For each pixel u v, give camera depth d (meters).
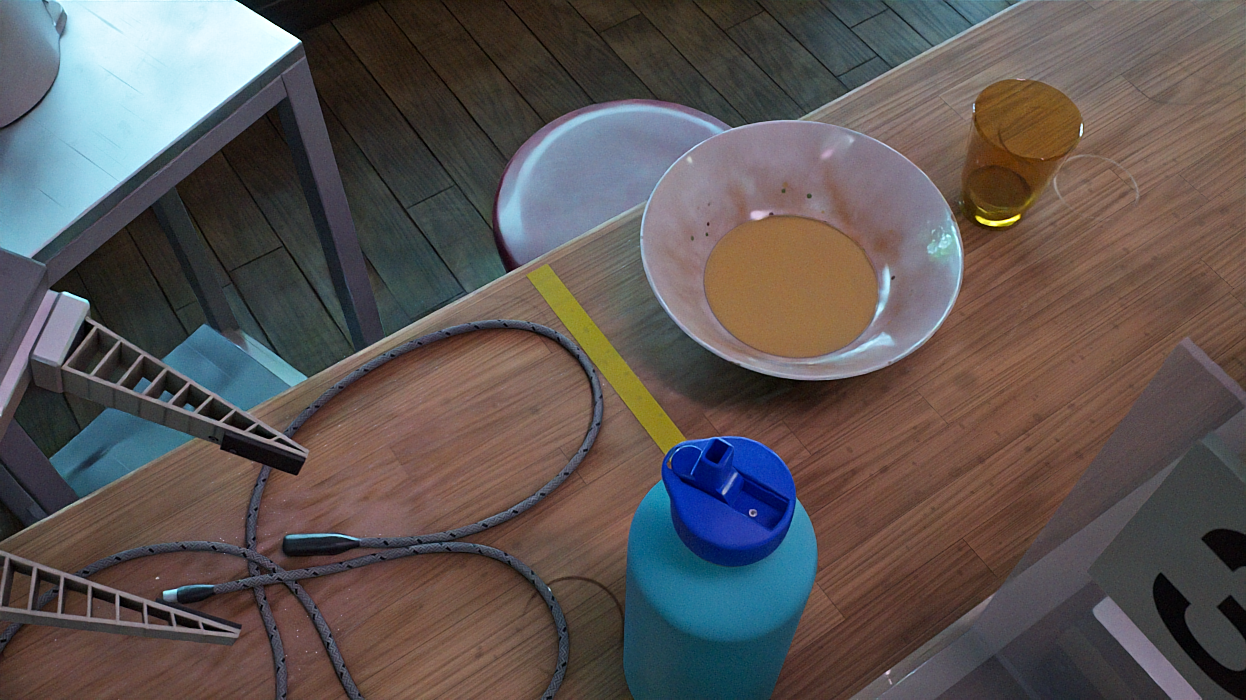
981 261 0.870
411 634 0.719
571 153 1.300
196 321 1.913
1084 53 0.982
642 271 0.862
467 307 0.844
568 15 2.289
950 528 0.759
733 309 0.816
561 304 0.846
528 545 0.750
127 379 0.463
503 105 2.166
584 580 0.738
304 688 0.702
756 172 0.850
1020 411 0.805
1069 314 0.846
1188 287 0.860
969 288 0.857
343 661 0.707
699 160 0.831
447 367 0.818
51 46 0.984
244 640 0.717
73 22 1.017
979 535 0.757
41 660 0.708
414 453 0.783
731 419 0.799
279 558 0.744
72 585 0.441
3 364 0.435
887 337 0.782
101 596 0.446
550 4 2.304
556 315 0.841
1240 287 0.860
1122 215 0.894
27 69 0.952
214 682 0.703
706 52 2.241
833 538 0.755
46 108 0.965
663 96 2.182
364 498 0.766
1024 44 0.987
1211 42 0.992
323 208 1.158
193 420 0.467
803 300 0.821
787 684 0.706
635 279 0.859
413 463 0.779
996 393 0.812
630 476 0.776
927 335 0.749
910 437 0.793
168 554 0.745
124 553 0.738
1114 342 0.834
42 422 1.815
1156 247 0.878
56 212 0.909
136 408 0.471
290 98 1.034
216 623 0.443
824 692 0.704
